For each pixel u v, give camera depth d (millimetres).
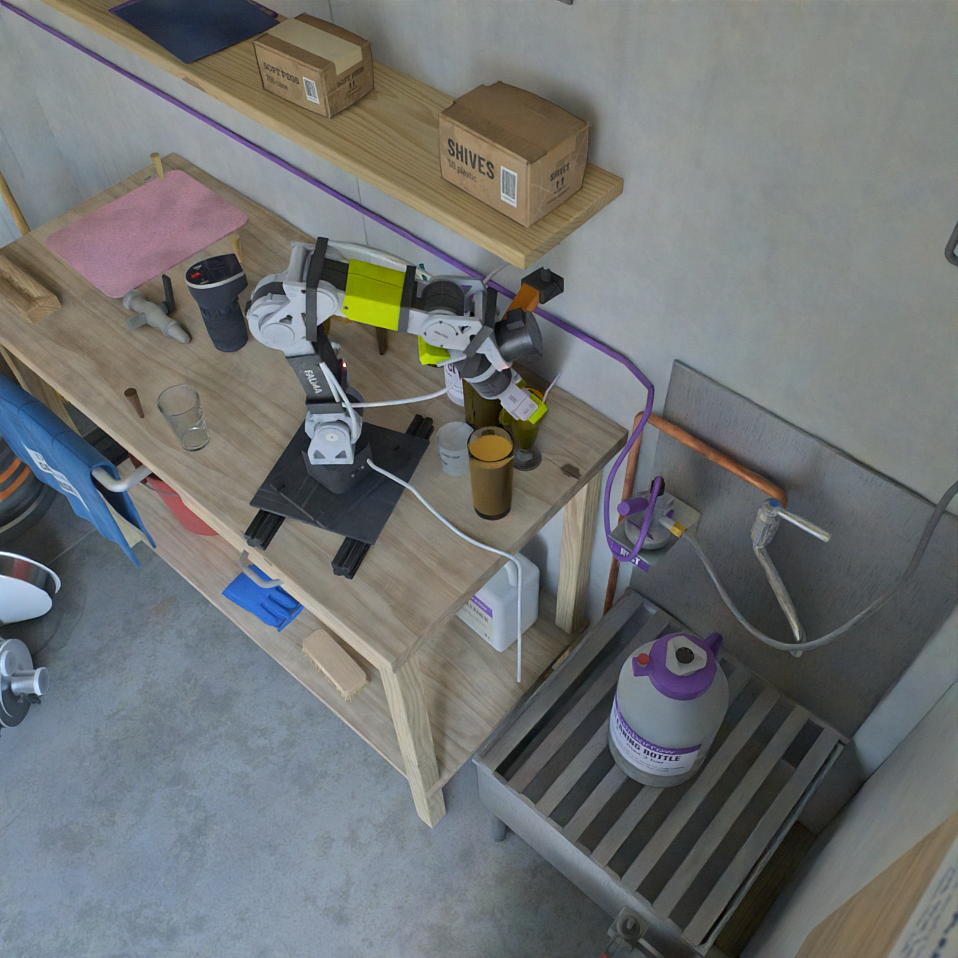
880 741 1591
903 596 1305
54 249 1792
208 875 1951
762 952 1447
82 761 2102
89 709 2176
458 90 1282
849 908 742
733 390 1289
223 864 1964
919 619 1313
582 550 1759
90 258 1774
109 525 1690
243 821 2017
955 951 380
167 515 2228
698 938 1444
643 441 1506
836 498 1272
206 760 2099
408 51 1300
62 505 2527
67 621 2315
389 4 1267
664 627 1775
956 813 584
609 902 1604
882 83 885
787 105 965
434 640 2020
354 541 1357
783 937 1301
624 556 1478
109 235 1814
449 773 1846
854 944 619
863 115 917
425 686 1957
